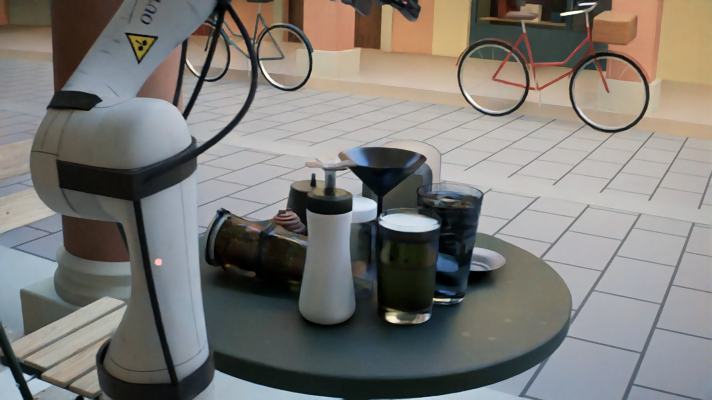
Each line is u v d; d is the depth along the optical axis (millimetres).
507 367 907
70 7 2120
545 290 1104
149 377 585
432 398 2199
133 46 610
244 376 892
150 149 532
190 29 642
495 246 1277
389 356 903
